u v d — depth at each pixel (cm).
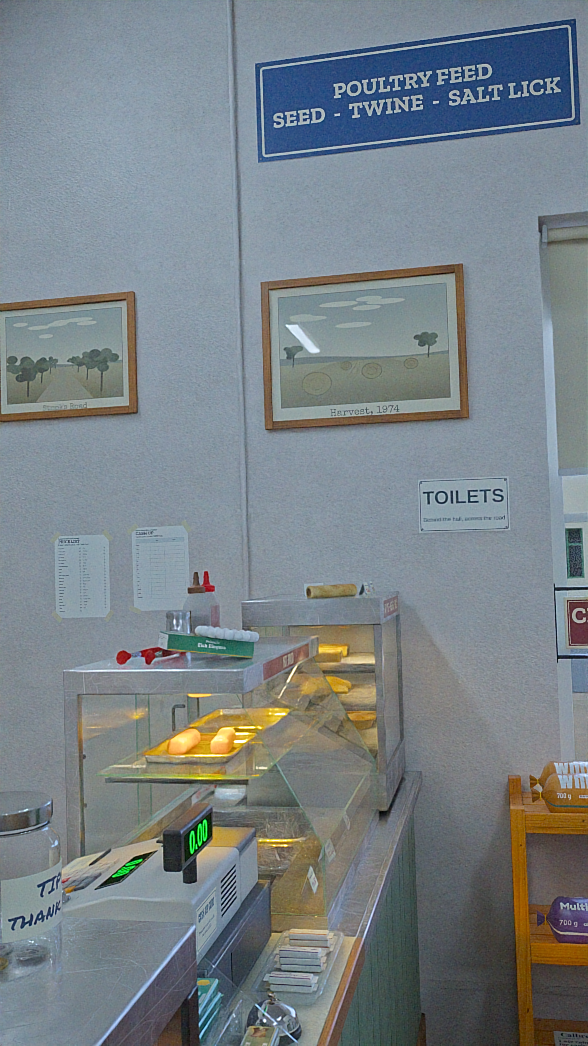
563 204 315.0
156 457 340.6
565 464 321.9
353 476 326.0
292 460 330.5
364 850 229.8
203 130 341.4
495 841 312.2
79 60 352.2
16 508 350.9
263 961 168.4
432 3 326.3
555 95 316.5
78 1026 67.1
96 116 350.0
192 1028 83.9
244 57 339.2
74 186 350.8
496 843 312.1
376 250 327.2
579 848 306.8
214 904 150.7
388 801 264.3
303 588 328.1
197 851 148.6
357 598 265.5
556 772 291.1
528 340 315.8
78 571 345.0
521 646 312.7
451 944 313.9
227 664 194.4
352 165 329.9
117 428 344.0
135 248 345.1
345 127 330.6
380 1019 218.0
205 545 335.8
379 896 200.7
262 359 334.0
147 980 74.5
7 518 351.5
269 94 336.5
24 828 76.1
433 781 316.9
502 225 318.8
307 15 335.1
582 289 323.2
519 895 267.7
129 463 342.6
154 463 340.7
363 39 330.7
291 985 155.1
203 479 336.8
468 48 322.9
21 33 357.4
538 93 317.6
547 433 329.0
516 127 318.7
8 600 350.3
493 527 315.5
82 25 352.4
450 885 314.6
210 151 340.6
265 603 270.6
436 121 324.2
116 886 148.7
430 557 319.7
